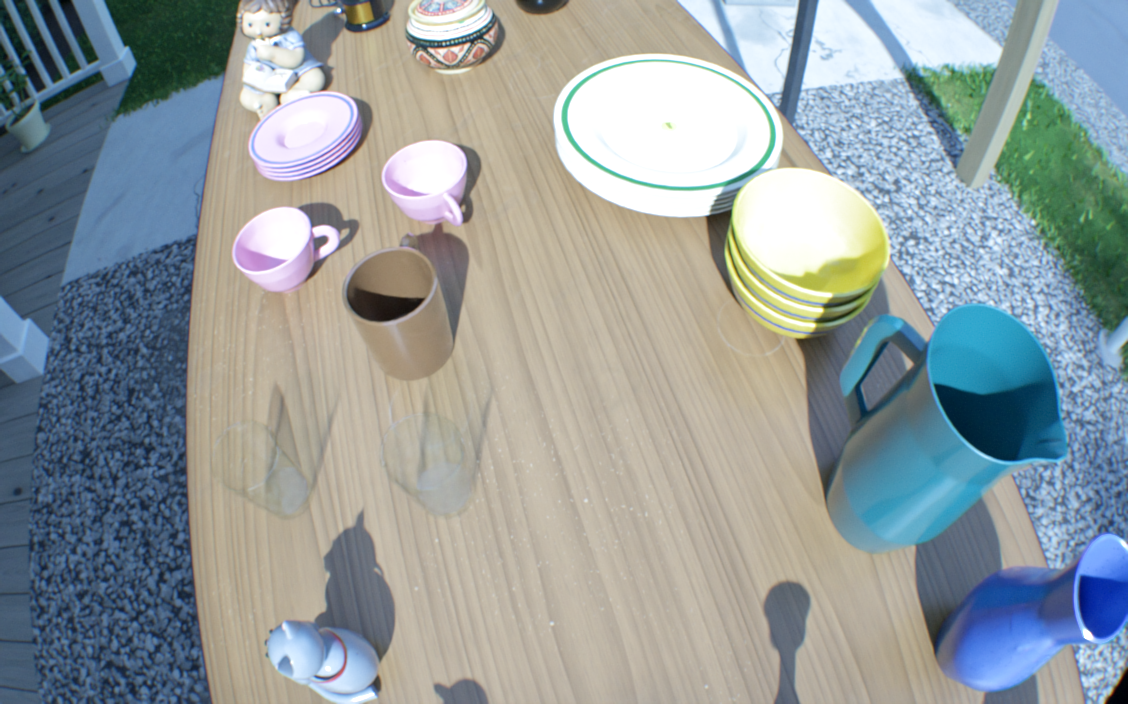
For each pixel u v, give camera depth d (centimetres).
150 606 113.8
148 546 122.7
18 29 206.0
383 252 55.0
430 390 57.8
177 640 109.4
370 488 52.6
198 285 67.8
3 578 114.9
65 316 166.3
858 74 201.4
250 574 48.3
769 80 199.5
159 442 138.7
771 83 198.0
